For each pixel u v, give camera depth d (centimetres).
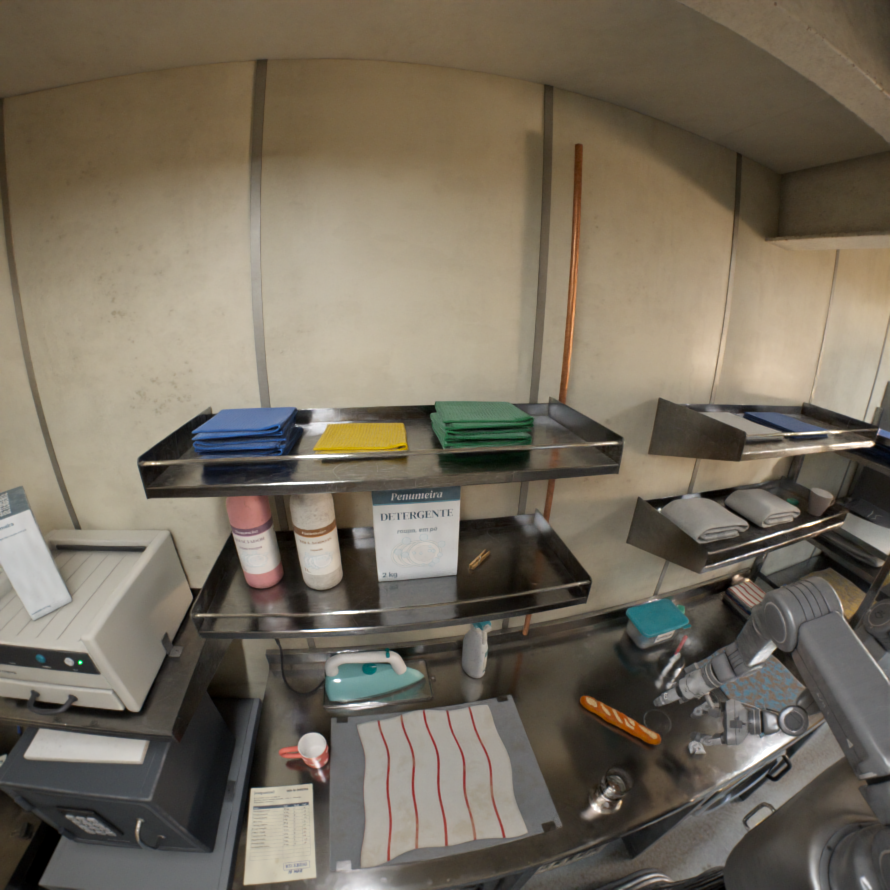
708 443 77.8
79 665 46.3
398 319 75.4
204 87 50.0
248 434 55.8
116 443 70.4
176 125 51.5
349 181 63.6
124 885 46.6
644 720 83.8
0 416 60.5
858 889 18.7
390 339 76.5
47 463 67.2
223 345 69.5
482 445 65.6
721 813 109.0
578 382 88.4
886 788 19.8
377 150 62.3
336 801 63.9
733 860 37.0
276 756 72.6
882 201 54.1
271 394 75.2
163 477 50.3
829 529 92.1
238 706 100.7
